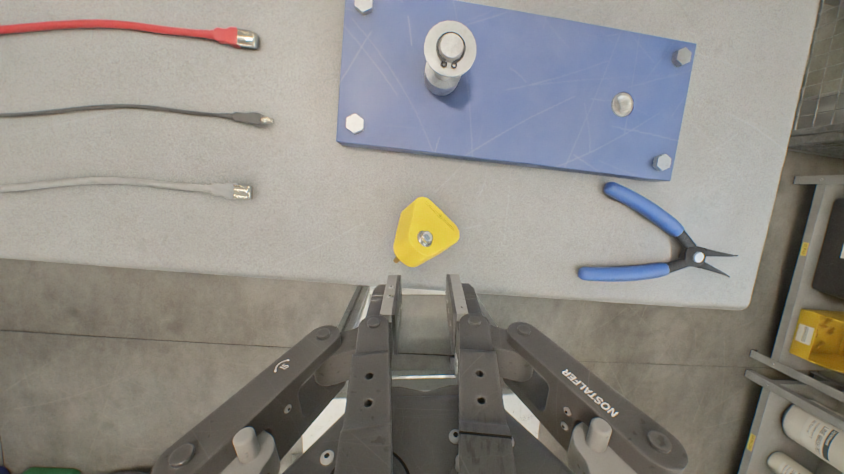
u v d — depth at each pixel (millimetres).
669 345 1360
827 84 1253
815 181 1227
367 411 76
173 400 1189
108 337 1133
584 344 1319
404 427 78
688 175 289
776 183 299
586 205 284
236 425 77
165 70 237
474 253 280
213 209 254
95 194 244
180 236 255
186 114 240
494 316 1262
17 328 1097
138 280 1113
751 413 1459
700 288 308
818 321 1209
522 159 250
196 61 238
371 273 274
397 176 264
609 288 298
